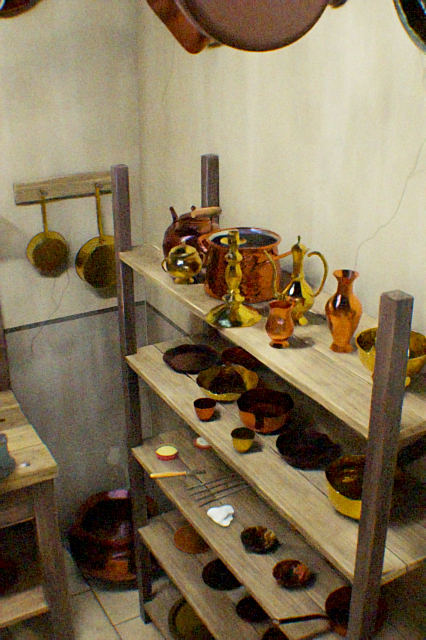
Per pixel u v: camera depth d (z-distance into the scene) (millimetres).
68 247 2927
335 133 1863
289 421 2100
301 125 1981
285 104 2025
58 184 2796
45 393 3089
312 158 1968
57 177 2787
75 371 3129
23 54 2584
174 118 2624
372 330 1597
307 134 1966
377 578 1495
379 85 1687
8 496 2456
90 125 2805
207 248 2169
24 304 2910
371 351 1597
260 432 2038
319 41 1841
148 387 3350
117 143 2886
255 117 2168
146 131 2852
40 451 2574
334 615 1874
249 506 2306
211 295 1972
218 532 2188
